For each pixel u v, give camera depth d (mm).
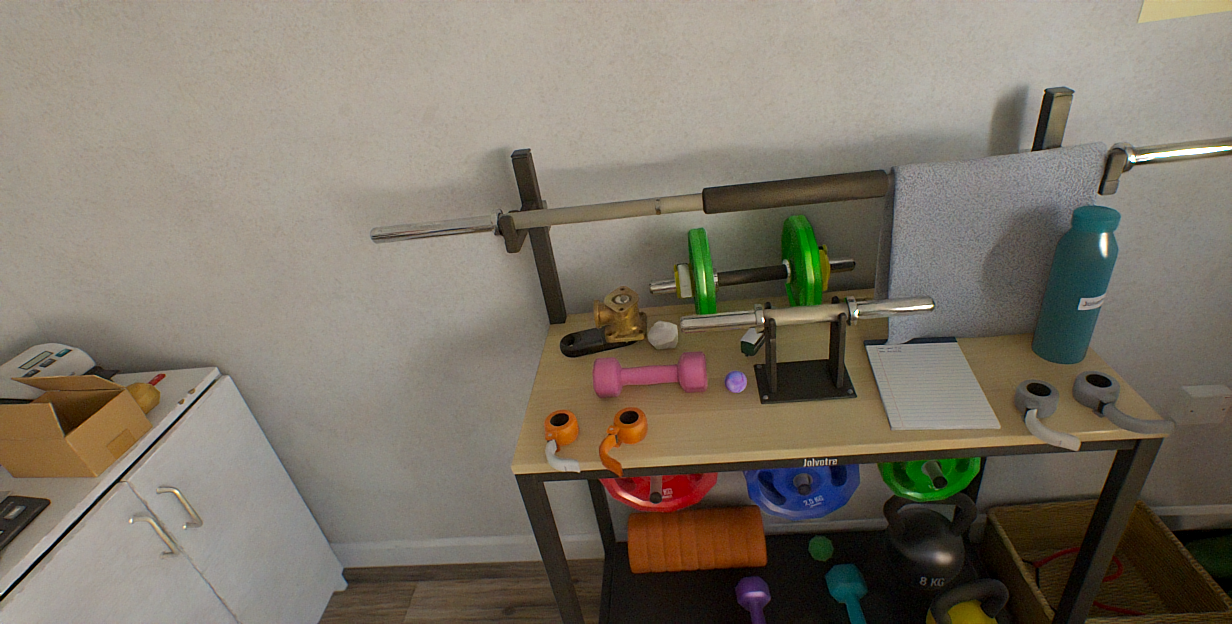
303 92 1122
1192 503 1555
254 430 1455
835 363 981
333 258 1303
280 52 1087
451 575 1779
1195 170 1119
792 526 1662
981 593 1212
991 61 1039
